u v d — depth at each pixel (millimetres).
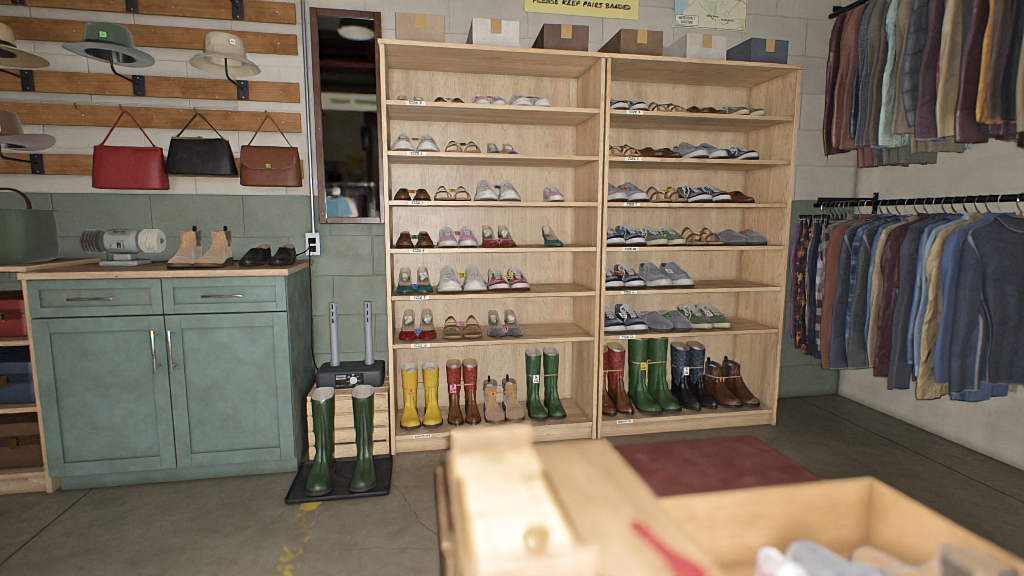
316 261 2546
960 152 2238
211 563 1618
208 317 2022
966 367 1939
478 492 792
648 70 2505
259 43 2362
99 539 1739
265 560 1632
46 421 1965
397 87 2504
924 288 2044
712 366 2857
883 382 2891
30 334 1954
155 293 1977
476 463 886
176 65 2330
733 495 1067
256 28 2369
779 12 2817
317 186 2503
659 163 2505
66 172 2289
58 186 2307
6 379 2004
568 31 2280
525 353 2679
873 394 2956
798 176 2965
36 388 1981
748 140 2861
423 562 1623
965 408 2461
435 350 2703
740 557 1090
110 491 2046
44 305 1921
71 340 1952
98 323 1955
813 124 2940
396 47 2177
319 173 2476
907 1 2088
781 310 2637
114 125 2250
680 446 1439
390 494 2024
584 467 897
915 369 2087
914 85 2066
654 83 2733
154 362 1967
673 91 2757
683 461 1350
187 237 2144
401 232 2515
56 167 2280
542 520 718
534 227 2715
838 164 3001
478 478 834
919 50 2050
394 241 2594
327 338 2603
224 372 2066
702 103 2795
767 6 2800
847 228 2474
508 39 2238
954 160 2487
